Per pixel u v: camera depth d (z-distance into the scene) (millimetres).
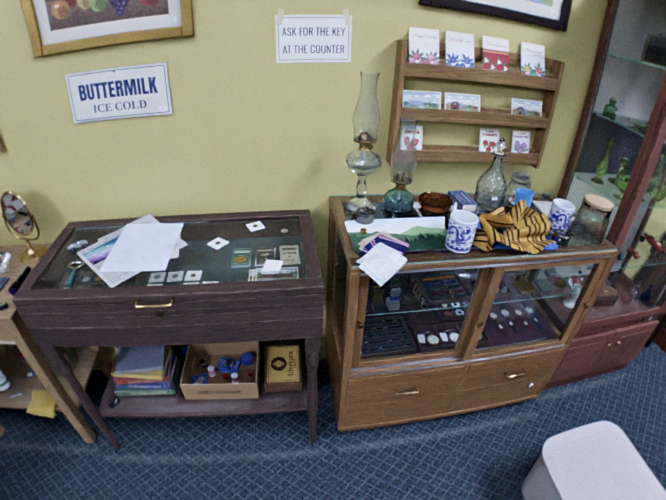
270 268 1123
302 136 1303
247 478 1412
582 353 1636
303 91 1217
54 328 1005
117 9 964
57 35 963
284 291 1045
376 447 1560
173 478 1374
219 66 1130
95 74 1061
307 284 1061
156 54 1072
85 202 1302
